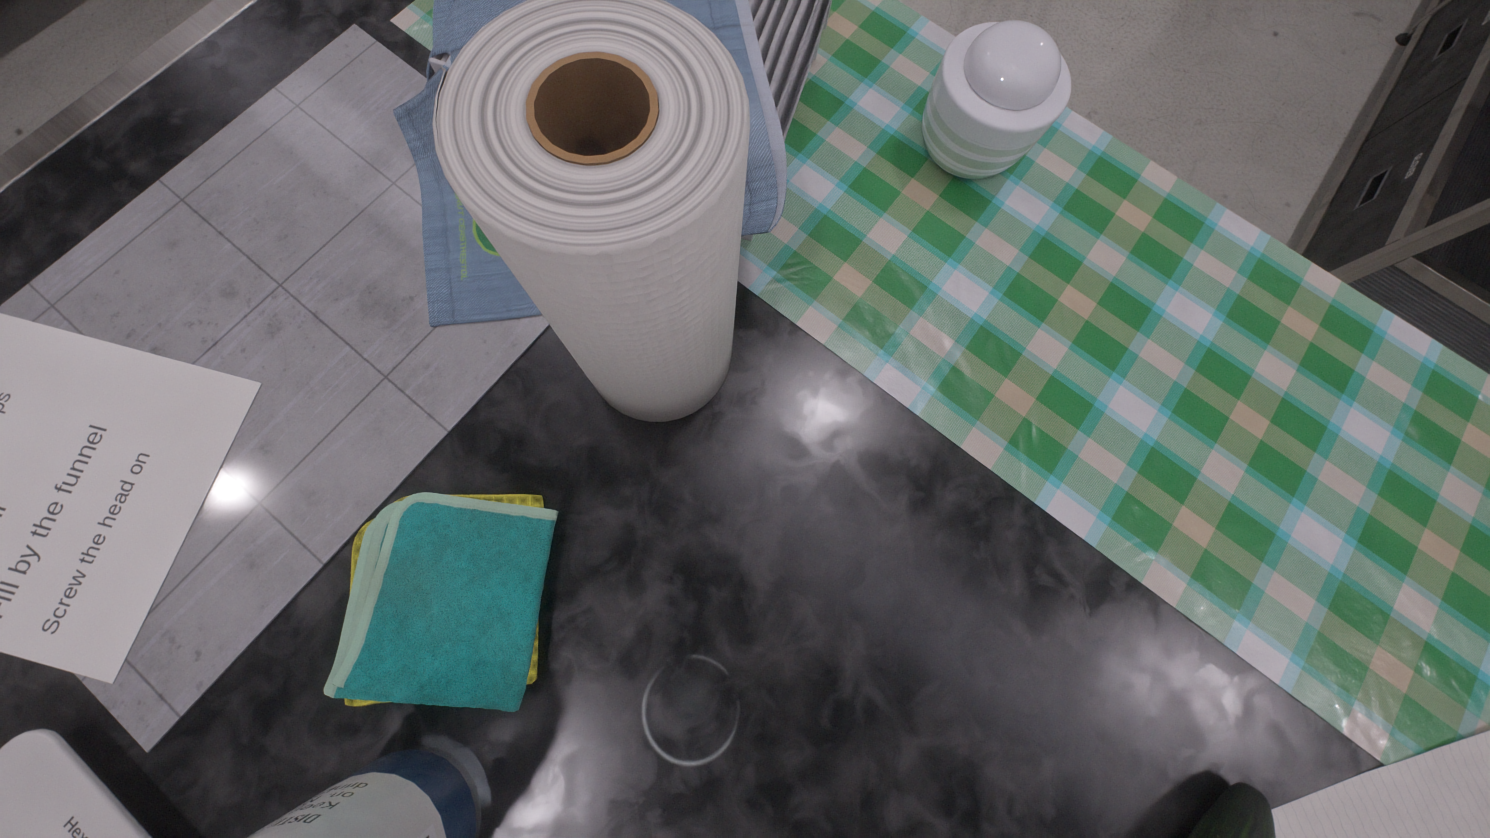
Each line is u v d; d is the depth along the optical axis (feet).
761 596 1.205
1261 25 5.251
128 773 1.077
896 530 1.252
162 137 1.436
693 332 0.856
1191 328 1.403
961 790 1.124
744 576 1.214
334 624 1.158
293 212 1.386
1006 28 1.214
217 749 1.093
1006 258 1.434
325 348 1.300
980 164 1.356
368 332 1.314
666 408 1.180
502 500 1.195
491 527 1.159
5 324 1.283
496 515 1.164
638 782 1.106
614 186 0.585
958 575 1.232
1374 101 5.070
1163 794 1.136
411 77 1.502
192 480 1.210
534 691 1.141
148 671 1.116
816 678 1.167
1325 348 1.403
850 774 1.124
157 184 1.392
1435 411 1.371
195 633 1.137
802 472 1.277
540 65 0.621
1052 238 1.454
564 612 1.181
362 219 1.389
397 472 1.234
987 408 1.329
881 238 1.435
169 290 1.322
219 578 1.165
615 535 1.226
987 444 1.306
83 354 1.272
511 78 0.615
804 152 1.493
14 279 1.323
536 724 1.125
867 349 1.355
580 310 0.708
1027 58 1.191
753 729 1.138
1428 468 1.332
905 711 1.157
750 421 1.303
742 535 1.236
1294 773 1.156
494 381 1.296
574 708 1.135
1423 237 3.310
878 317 1.378
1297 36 5.234
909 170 1.491
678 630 1.181
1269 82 5.080
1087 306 1.408
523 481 1.248
